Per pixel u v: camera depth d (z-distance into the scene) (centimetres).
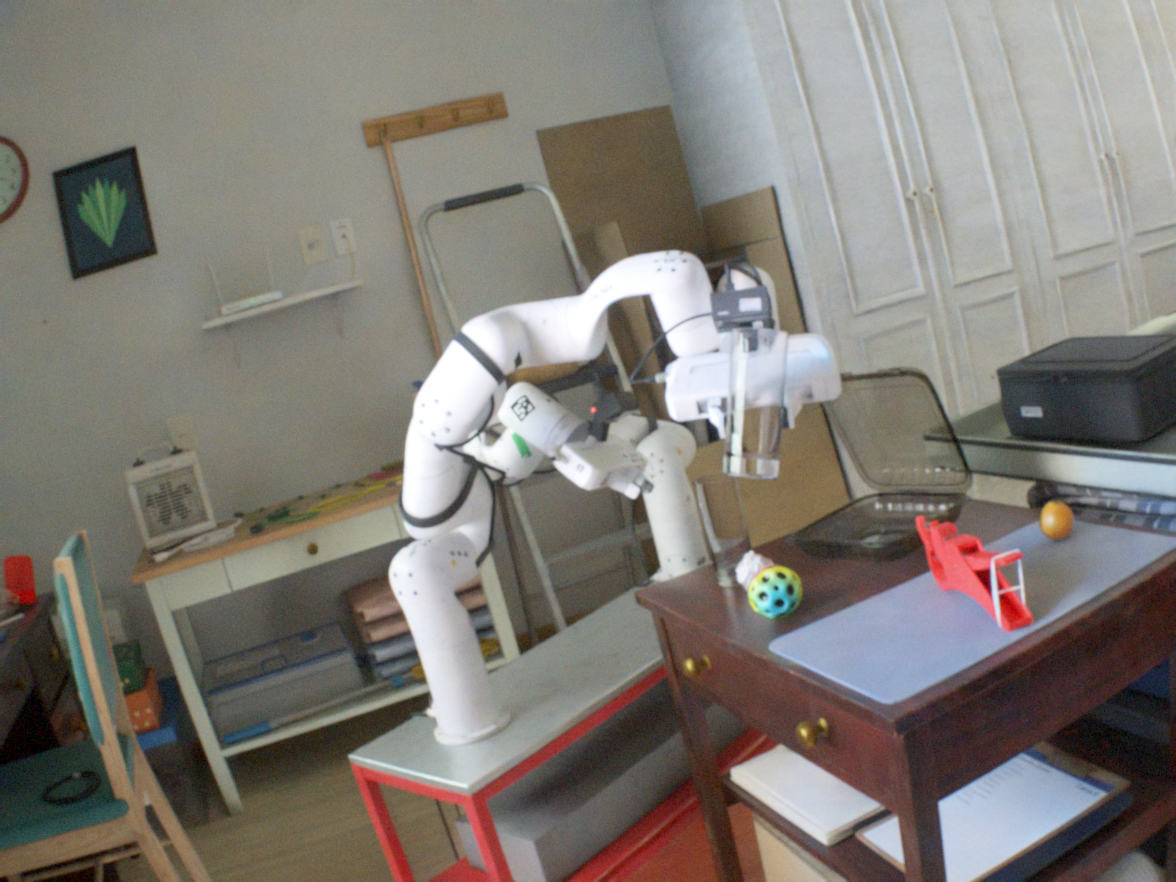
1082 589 115.2
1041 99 345.9
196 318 310.5
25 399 292.1
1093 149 354.7
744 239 339.6
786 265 319.6
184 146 305.4
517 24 340.3
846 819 141.4
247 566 269.2
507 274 344.2
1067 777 131.3
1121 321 363.8
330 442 327.2
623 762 182.8
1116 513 156.8
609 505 360.6
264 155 314.6
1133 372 155.4
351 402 328.9
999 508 155.3
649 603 159.1
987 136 337.0
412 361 335.0
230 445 316.3
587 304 136.9
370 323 329.7
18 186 284.0
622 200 354.7
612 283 133.8
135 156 297.8
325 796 271.7
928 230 328.3
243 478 318.2
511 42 340.0
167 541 284.9
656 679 178.2
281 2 312.5
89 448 300.4
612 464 160.1
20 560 229.2
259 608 321.6
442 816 183.8
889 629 122.0
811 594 142.4
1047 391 174.4
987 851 121.3
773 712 131.9
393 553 335.9
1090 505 163.7
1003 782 136.3
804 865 145.1
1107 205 357.6
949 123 331.0
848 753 115.0
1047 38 346.8
